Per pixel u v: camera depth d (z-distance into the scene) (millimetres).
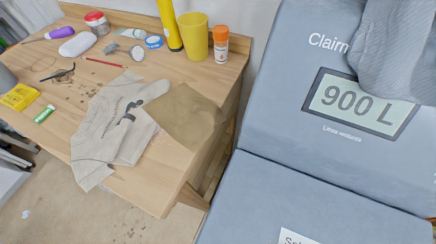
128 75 400
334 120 172
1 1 755
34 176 1085
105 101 354
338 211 214
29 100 356
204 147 351
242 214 215
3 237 872
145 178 268
